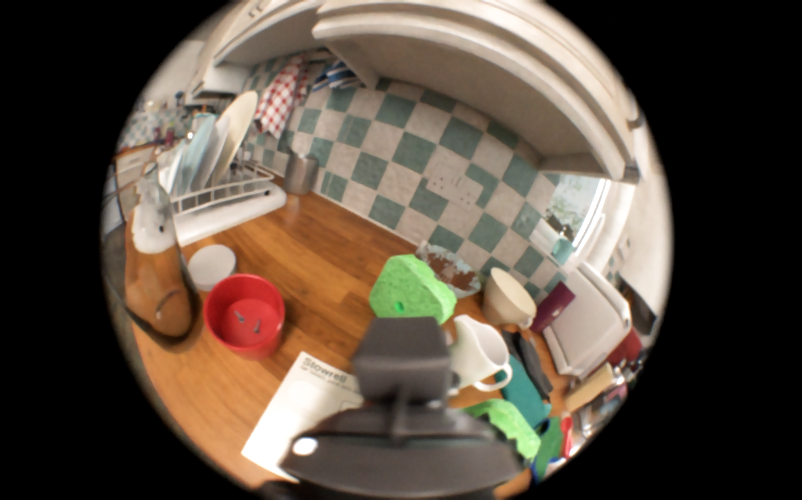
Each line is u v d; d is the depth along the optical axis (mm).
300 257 265
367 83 318
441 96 323
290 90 347
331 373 134
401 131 397
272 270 213
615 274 229
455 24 65
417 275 173
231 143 218
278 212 346
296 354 136
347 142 449
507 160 338
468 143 358
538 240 407
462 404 133
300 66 310
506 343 258
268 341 99
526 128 236
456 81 226
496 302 281
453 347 172
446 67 190
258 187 388
